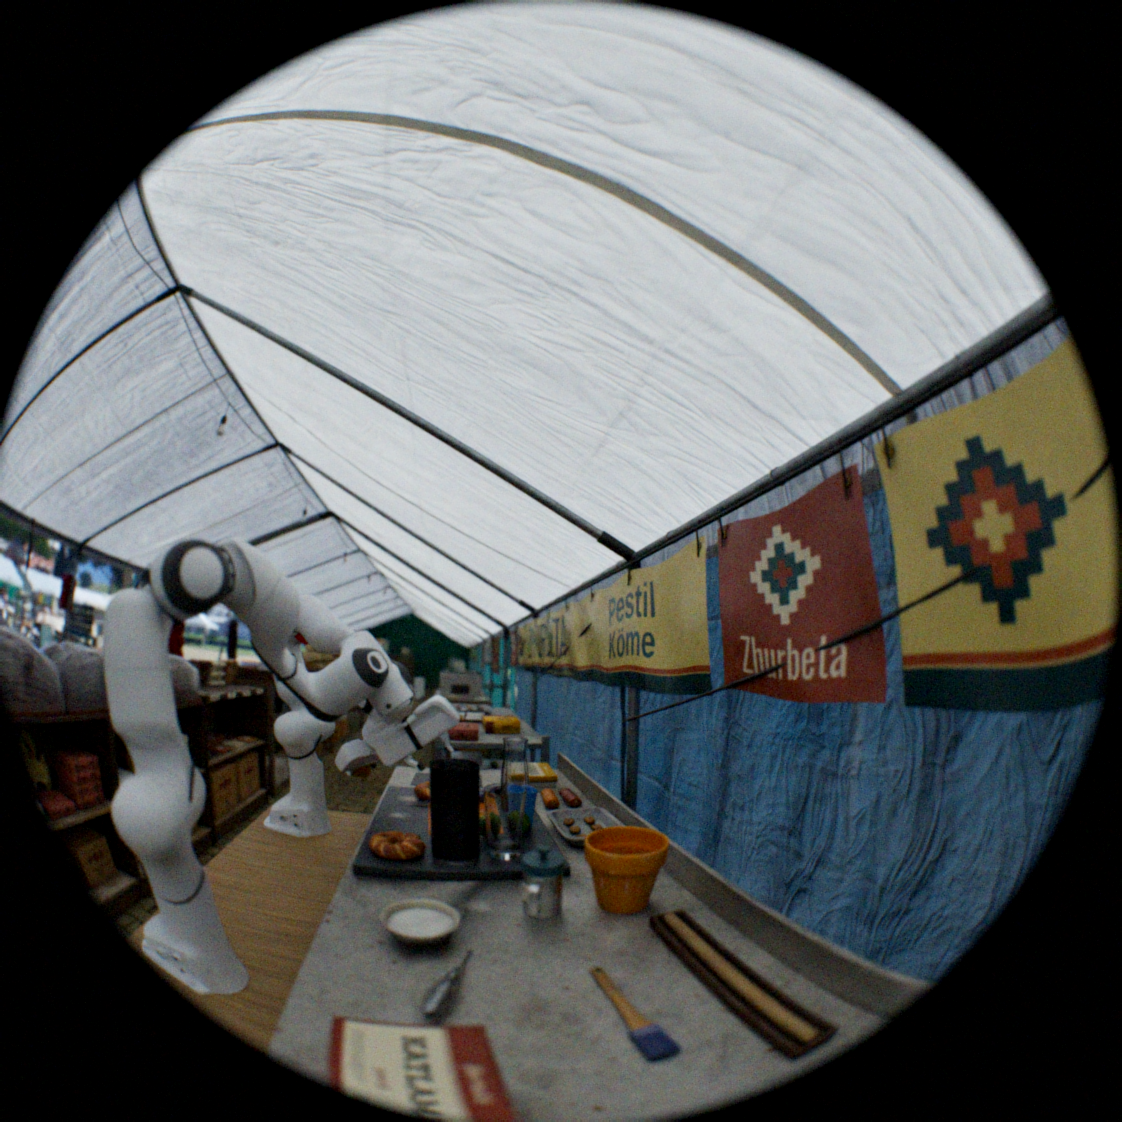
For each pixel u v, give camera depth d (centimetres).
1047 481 27.1
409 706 101.5
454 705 307.7
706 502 114.0
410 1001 33.8
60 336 98.0
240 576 57.9
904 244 33.6
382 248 78.4
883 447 55.0
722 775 108.0
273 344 162.7
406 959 43.1
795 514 77.1
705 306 62.0
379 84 37.9
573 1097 18.4
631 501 134.2
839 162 29.3
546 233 61.9
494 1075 19.7
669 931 51.9
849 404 62.9
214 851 170.9
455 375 118.7
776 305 55.0
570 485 146.0
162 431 228.8
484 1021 31.9
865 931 48.6
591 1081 21.2
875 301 44.1
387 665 86.0
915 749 54.2
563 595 261.5
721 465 97.2
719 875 59.5
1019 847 25.2
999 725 38.1
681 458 102.6
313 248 85.3
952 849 38.3
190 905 34.0
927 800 48.1
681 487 114.1
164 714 41.8
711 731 117.7
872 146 23.8
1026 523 30.8
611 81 32.3
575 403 104.7
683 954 44.0
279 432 304.9
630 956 46.9
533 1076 22.2
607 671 173.2
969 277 29.9
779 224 42.7
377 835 76.4
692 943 45.6
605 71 30.9
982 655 37.4
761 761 92.0
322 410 197.3
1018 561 32.3
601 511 151.2
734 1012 29.9
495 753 569.2
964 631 40.7
